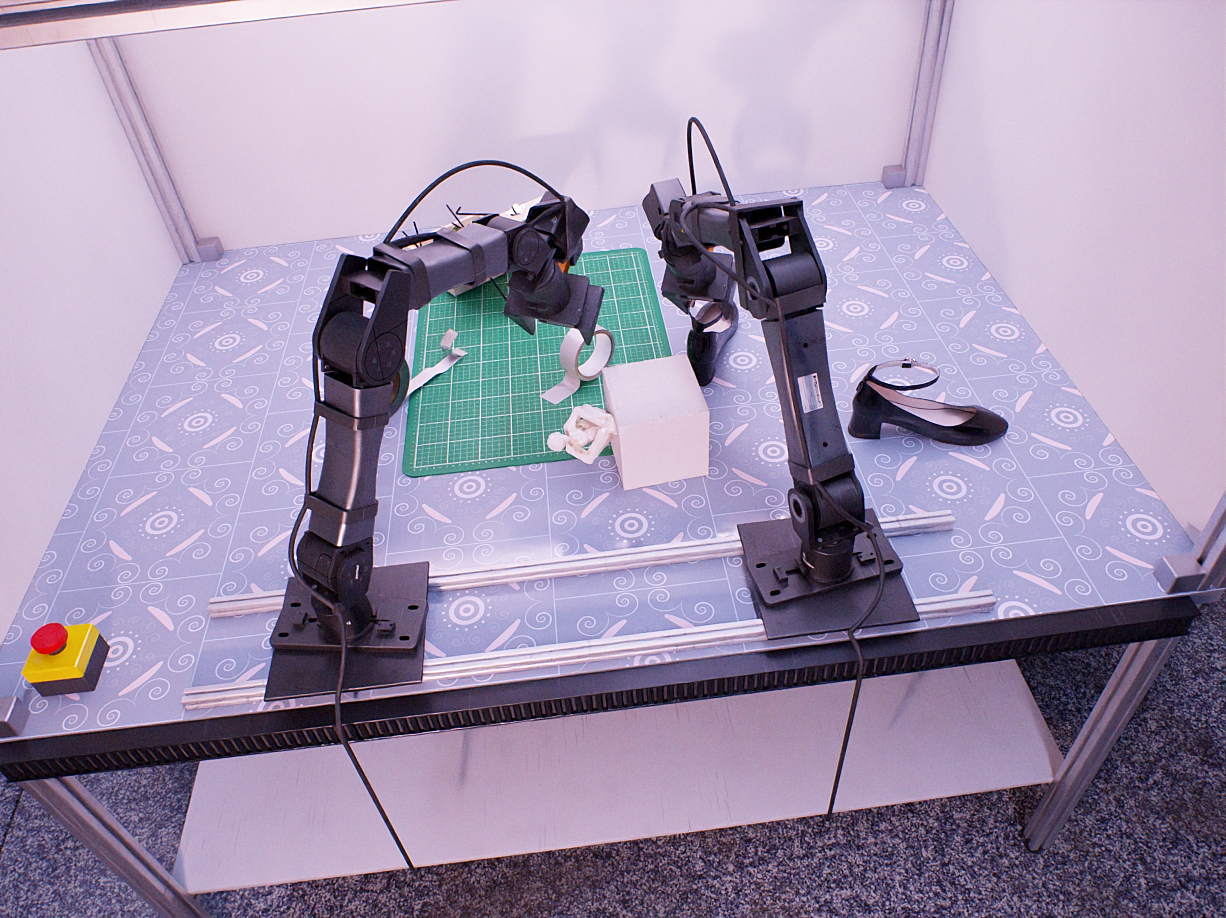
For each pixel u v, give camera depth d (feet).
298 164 5.953
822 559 3.629
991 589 3.794
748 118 6.071
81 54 5.112
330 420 3.255
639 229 6.177
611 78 5.794
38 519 4.246
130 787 6.238
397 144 5.936
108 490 4.565
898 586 3.729
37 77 4.635
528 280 3.868
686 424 4.124
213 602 3.910
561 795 5.238
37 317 4.420
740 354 5.084
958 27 5.547
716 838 5.756
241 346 5.434
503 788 5.290
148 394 5.139
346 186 6.093
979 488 4.224
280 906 5.591
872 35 5.779
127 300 5.361
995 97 5.196
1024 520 4.063
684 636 3.635
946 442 4.453
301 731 3.532
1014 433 4.483
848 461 3.489
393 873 5.707
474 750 5.481
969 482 4.256
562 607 3.860
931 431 4.416
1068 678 6.441
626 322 5.360
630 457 4.200
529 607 3.870
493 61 5.643
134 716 3.580
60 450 4.493
